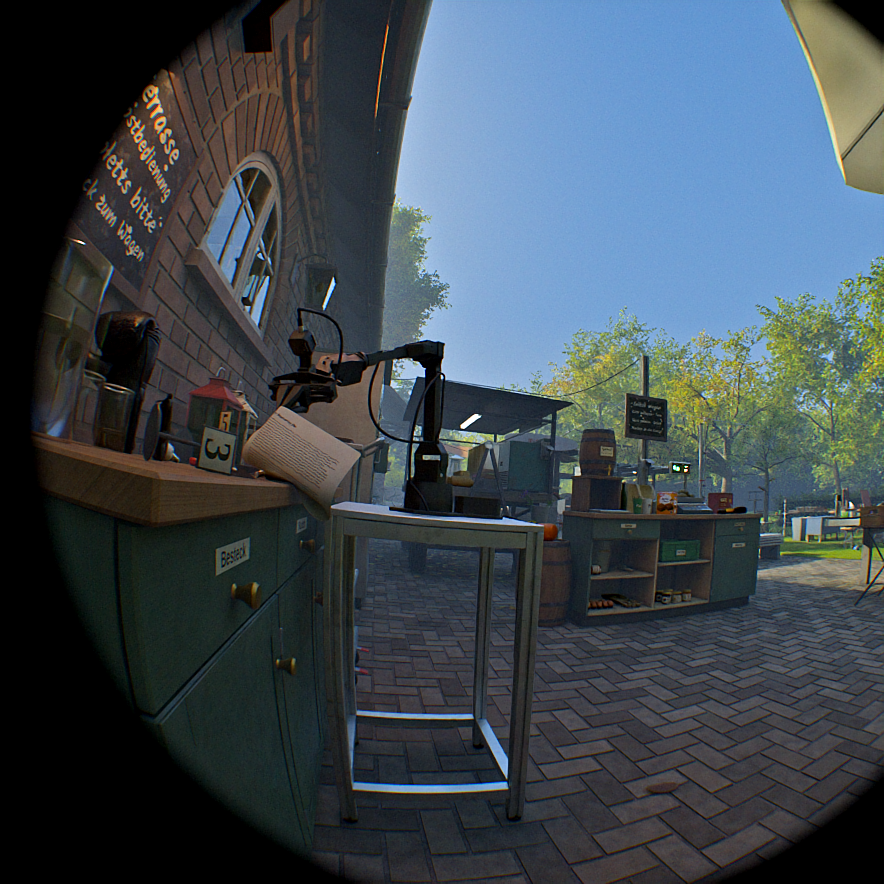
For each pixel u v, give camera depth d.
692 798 0.882
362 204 2.604
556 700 1.707
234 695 0.341
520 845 0.709
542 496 4.929
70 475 0.168
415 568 4.660
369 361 0.976
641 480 3.928
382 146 2.082
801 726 1.197
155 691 0.177
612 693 1.793
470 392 4.862
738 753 1.109
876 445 25.064
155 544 0.221
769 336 37.244
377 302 4.198
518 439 8.751
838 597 3.332
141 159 0.572
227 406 1.238
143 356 0.576
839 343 34.069
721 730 1.311
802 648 2.137
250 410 1.310
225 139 0.981
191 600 0.275
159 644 0.202
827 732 1.092
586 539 3.166
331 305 3.731
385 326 32.557
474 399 5.374
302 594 0.849
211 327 1.322
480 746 1.229
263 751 0.394
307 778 0.628
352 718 1.095
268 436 0.656
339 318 4.254
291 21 0.848
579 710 1.605
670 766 1.096
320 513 0.673
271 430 0.662
